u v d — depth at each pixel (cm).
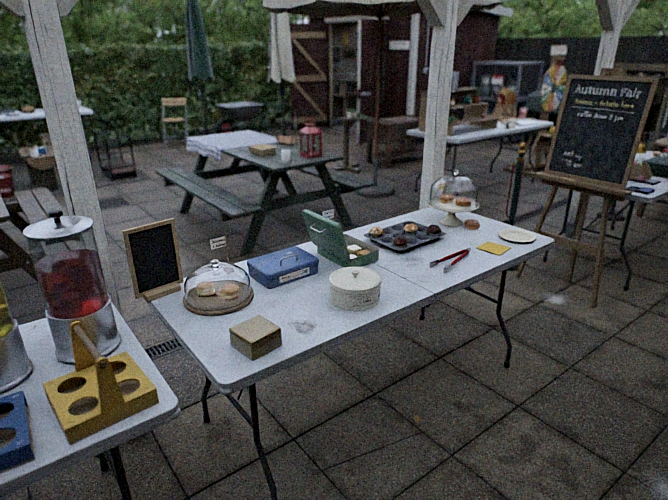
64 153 164.5
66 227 135.6
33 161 563.8
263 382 253.1
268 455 208.2
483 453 208.4
